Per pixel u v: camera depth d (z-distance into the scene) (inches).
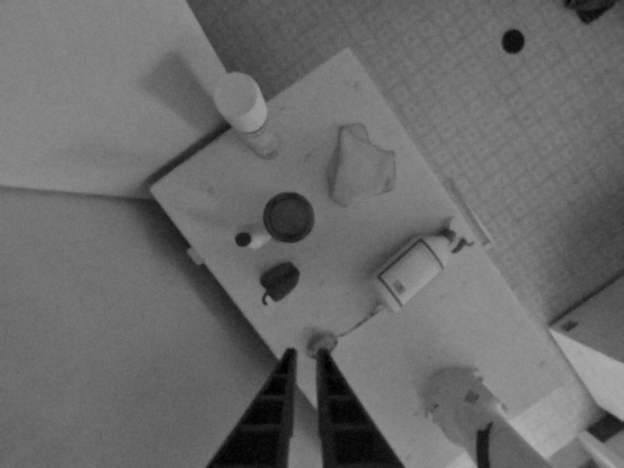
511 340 23.57
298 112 21.68
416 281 20.20
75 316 12.95
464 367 23.59
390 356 23.30
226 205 21.98
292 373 3.57
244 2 53.05
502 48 55.30
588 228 58.47
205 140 22.60
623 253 59.11
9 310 10.78
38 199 15.28
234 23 53.25
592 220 58.38
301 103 21.64
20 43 8.84
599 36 55.80
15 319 10.77
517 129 56.52
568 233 58.39
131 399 12.82
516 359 23.71
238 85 12.31
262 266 22.41
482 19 54.79
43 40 9.17
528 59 55.63
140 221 22.90
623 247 59.02
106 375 12.50
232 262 22.30
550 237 58.32
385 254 22.69
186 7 11.33
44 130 12.22
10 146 11.86
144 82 13.37
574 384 60.78
